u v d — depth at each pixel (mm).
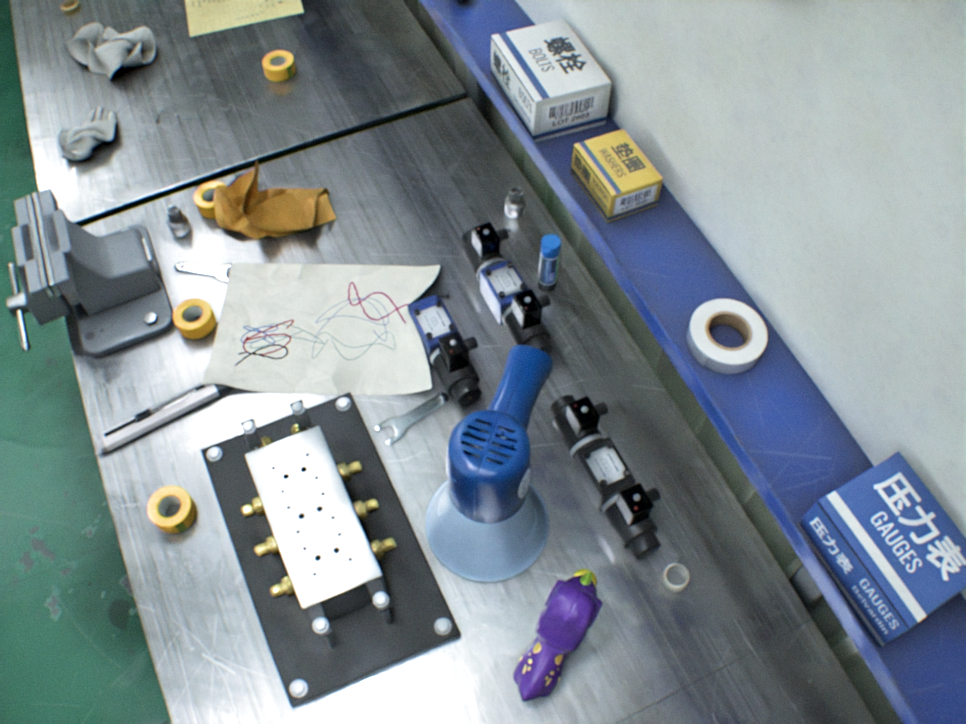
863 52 563
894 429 688
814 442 743
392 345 1145
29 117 1380
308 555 904
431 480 1046
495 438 834
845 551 640
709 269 841
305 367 1126
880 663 624
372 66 1439
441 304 1114
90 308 1134
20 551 1823
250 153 1329
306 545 910
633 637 949
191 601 961
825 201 667
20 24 1522
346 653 924
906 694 628
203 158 1324
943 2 481
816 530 668
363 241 1238
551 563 994
